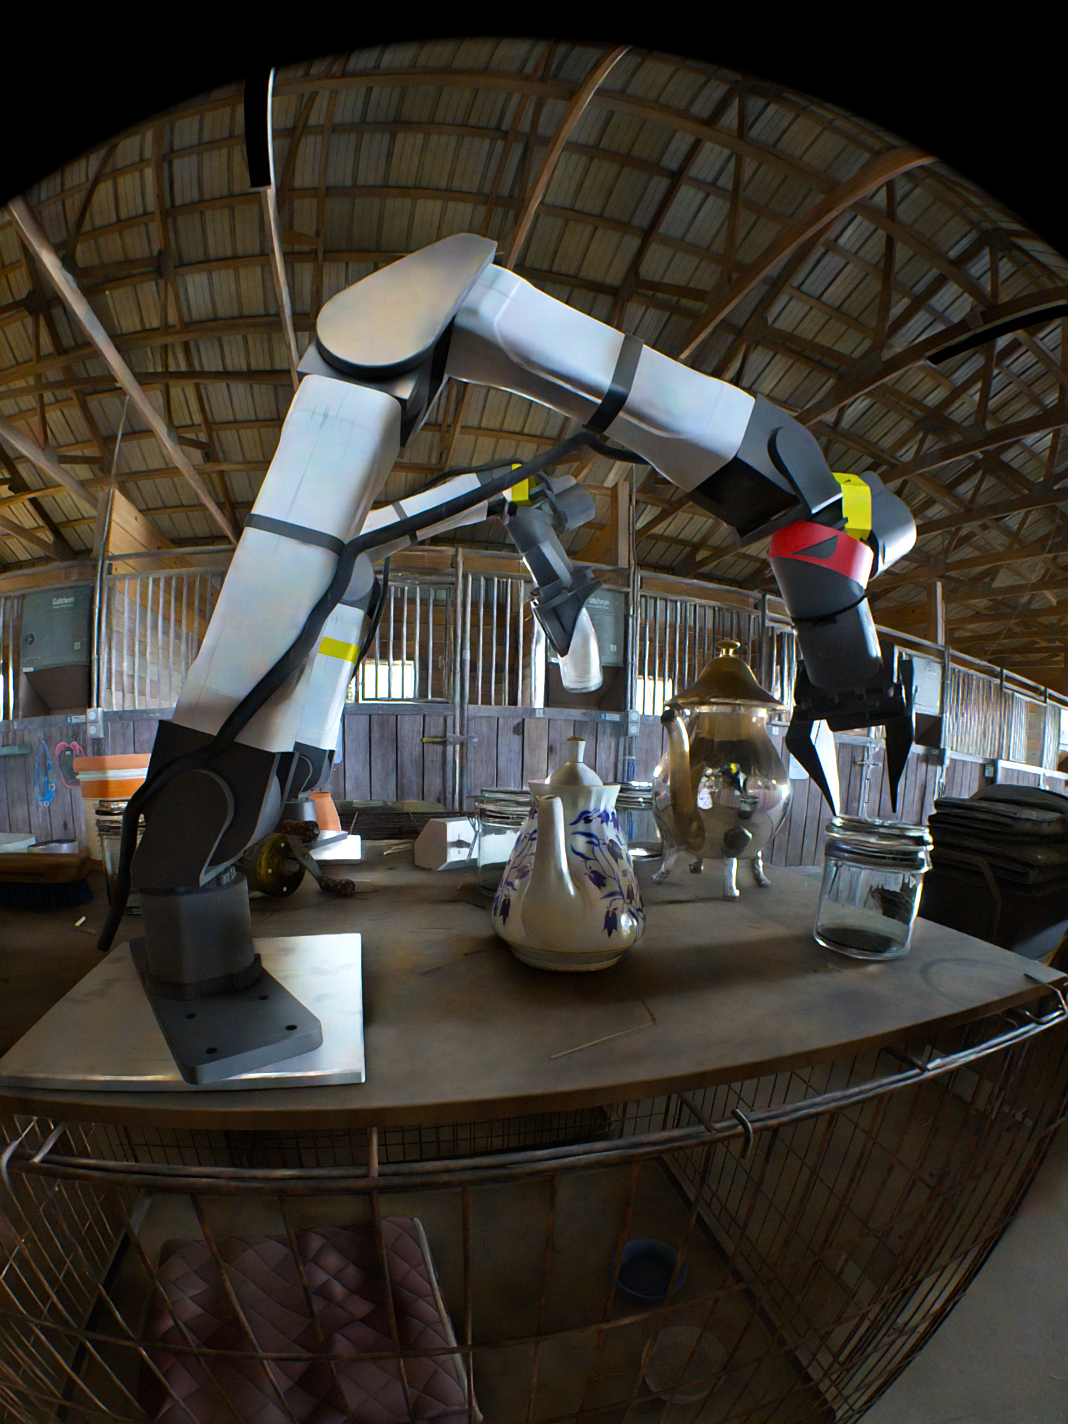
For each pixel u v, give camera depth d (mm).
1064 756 5336
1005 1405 378
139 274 2209
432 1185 195
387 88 1013
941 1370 519
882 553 296
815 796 4193
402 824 1355
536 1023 297
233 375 2876
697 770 541
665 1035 283
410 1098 226
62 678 2931
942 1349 560
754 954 402
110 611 2951
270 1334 617
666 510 5121
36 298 1845
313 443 223
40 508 4415
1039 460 3686
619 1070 251
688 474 293
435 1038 278
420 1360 615
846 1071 1507
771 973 365
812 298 2787
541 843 317
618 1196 1062
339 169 1781
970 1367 497
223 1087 217
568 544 6776
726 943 427
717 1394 593
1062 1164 893
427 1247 879
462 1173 199
